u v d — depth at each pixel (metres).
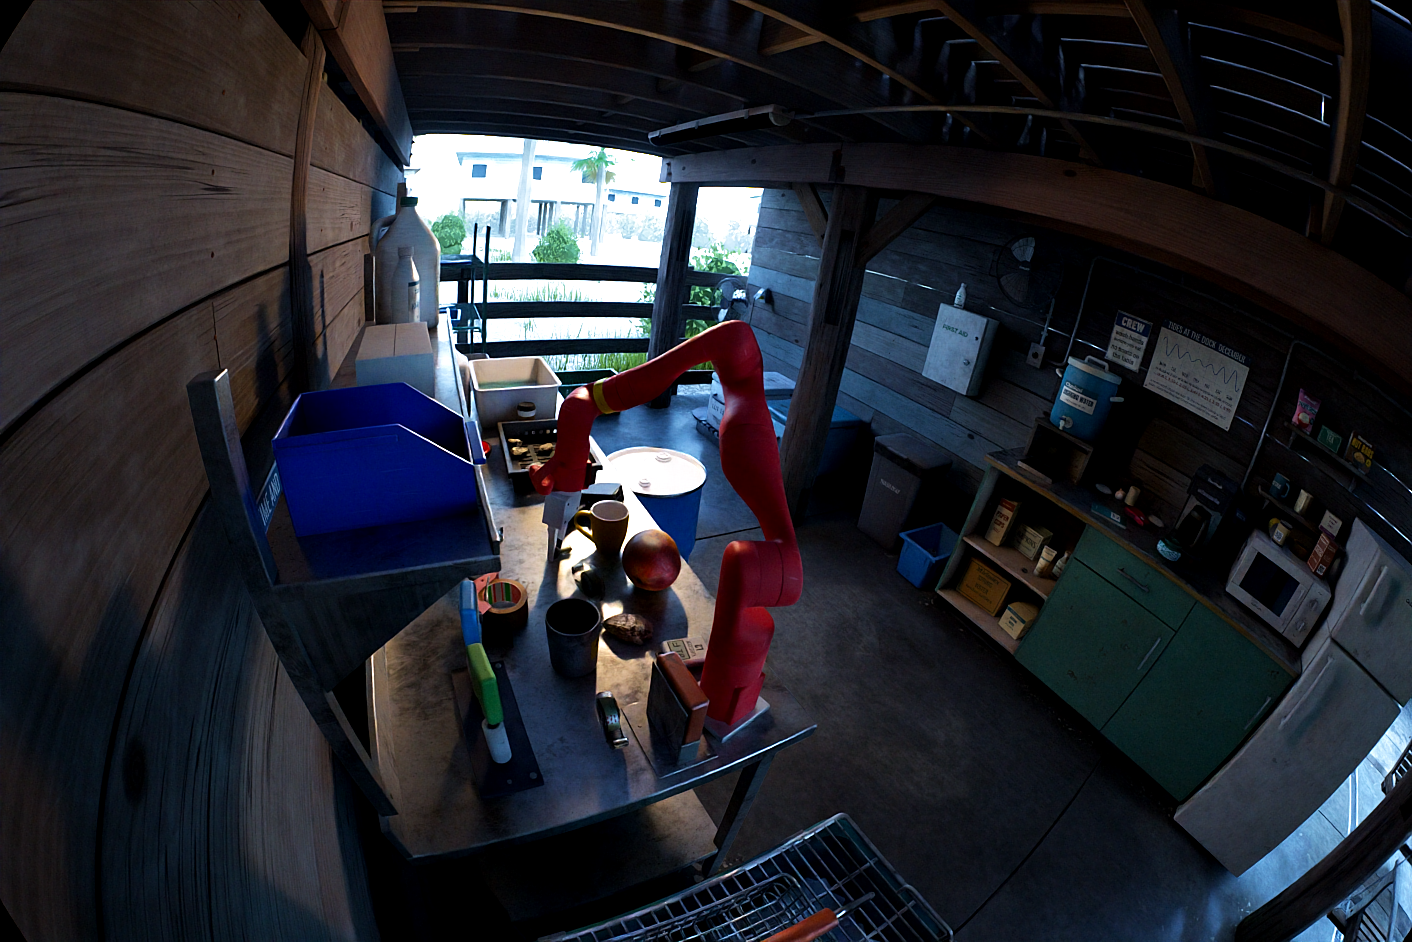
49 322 0.090
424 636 0.830
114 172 0.117
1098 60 0.778
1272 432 1.268
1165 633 1.411
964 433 2.842
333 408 0.393
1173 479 1.754
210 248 0.312
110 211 0.128
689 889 0.575
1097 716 1.659
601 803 0.626
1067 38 0.758
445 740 0.654
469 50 1.372
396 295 0.759
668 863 1.026
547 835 0.581
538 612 0.956
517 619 0.891
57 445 0.110
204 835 0.169
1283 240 0.658
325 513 0.337
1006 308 2.461
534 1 0.879
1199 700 1.238
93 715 0.103
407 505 0.376
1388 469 0.695
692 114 2.316
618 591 1.056
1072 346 2.156
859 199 2.186
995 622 2.279
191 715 0.222
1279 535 1.093
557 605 0.839
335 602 0.320
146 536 0.215
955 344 2.651
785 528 0.696
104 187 0.111
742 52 1.214
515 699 0.749
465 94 1.736
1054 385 2.286
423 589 0.359
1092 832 1.271
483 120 2.407
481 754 0.641
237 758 0.274
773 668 2.021
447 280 3.324
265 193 0.440
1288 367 1.151
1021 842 1.287
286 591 0.284
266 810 0.286
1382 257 0.435
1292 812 0.678
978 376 2.634
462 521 0.399
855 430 3.486
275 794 0.320
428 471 0.374
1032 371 2.390
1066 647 1.823
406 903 0.566
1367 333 0.465
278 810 0.311
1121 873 1.072
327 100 0.620
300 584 0.289
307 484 0.319
